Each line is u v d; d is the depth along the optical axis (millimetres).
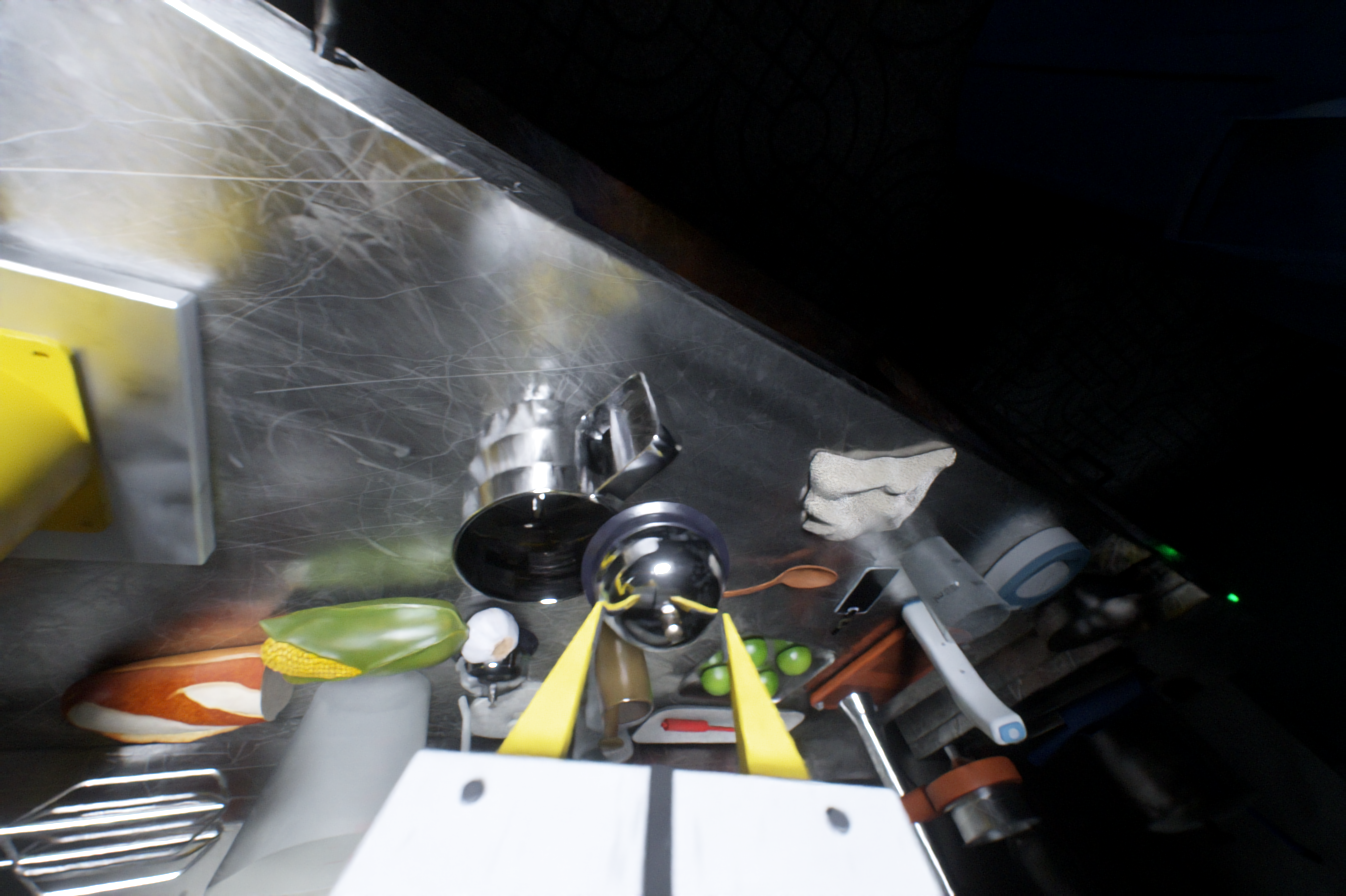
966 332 1520
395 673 396
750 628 608
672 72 947
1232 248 640
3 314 231
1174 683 996
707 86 973
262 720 418
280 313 270
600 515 371
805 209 1169
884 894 117
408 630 395
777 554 521
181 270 249
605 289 303
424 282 277
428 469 355
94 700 385
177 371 259
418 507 374
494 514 364
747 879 116
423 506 375
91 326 240
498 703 561
